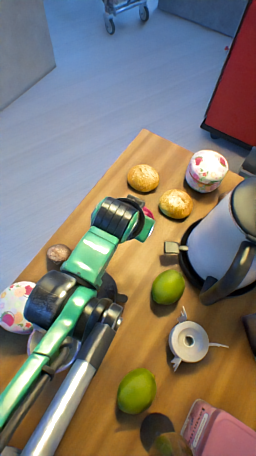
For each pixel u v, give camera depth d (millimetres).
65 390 159
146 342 505
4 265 1466
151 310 530
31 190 1679
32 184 1698
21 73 1933
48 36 1971
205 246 473
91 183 1722
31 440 141
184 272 559
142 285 551
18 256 1492
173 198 601
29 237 1543
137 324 518
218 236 429
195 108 2063
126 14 2570
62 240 585
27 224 1578
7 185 1686
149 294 543
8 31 1690
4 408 168
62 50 2290
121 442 438
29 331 462
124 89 2117
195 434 394
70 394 158
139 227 350
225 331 520
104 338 188
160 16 2583
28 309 227
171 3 2531
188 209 605
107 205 271
